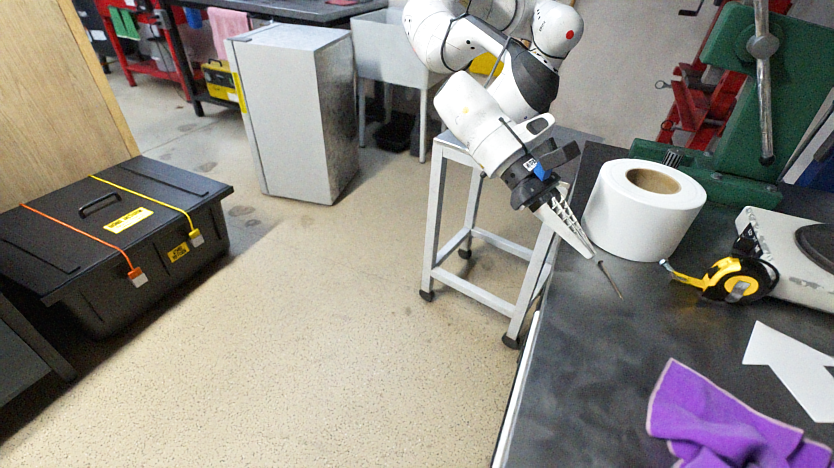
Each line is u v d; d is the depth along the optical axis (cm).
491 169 59.5
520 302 135.0
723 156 74.3
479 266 188.9
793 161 112.3
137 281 139.3
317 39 184.8
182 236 157.1
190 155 262.0
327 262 185.7
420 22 77.1
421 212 222.7
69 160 163.5
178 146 271.3
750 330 50.6
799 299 52.7
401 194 236.7
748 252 60.4
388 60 233.8
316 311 161.9
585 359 45.8
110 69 395.7
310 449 119.3
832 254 54.3
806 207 76.0
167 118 307.6
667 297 54.6
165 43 329.4
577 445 37.9
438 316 163.1
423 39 76.5
